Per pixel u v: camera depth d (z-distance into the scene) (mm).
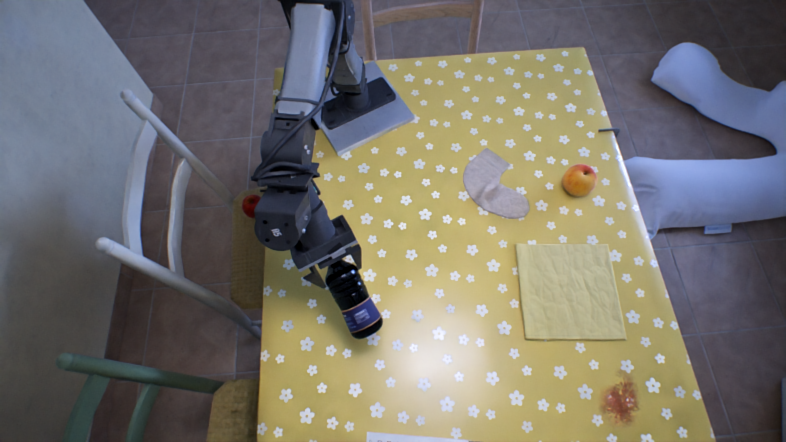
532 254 948
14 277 1184
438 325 893
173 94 2104
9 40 1222
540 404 829
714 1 2314
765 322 1621
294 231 591
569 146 1065
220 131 2011
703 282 1687
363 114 1091
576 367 856
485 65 1173
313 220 666
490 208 995
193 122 2034
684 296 1666
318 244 685
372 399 838
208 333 1636
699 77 1953
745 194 1690
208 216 1834
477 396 837
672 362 856
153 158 1951
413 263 948
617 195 1008
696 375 1549
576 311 896
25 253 1227
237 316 1304
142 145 985
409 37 2232
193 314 1666
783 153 1781
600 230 973
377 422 821
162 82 2136
